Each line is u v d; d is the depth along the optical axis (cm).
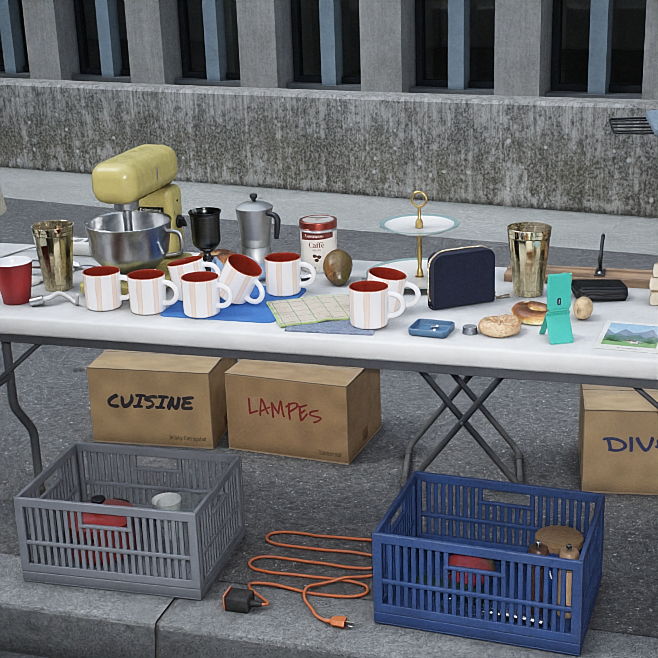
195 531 301.4
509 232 283.0
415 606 290.3
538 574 276.9
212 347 273.6
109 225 307.8
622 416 346.9
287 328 270.0
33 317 284.7
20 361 324.4
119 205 295.8
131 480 342.6
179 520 301.5
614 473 352.7
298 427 380.8
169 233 300.0
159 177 301.6
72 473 343.2
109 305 286.8
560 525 306.8
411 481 313.5
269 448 387.1
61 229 297.6
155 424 394.6
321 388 373.5
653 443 348.0
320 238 308.2
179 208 314.9
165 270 305.5
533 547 291.6
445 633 289.6
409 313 278.2
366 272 303.6
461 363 257.4
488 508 314.2
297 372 382.6
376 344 261.6
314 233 307.9
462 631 287.8
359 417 383.8
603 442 350.2
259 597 306.0
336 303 284.5
